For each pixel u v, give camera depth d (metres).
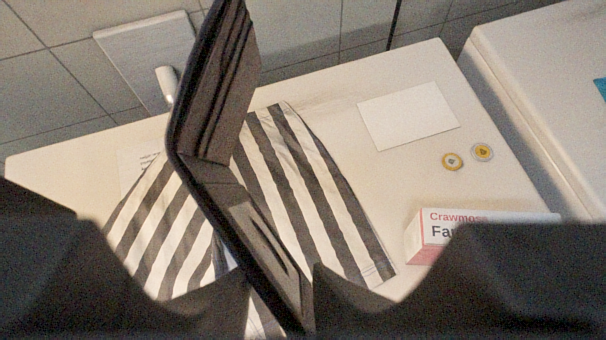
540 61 0.511
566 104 0.481
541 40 0.526
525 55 0.516
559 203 0.482
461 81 0.502
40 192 0.454
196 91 0.129
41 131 0.606
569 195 0.461
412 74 0.509
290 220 0.425
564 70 0.503
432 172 0.448
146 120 0.493
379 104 0.488
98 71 0.538
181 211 0.434
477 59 0.555
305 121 0.484
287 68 0.656
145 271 0.407
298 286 0.179
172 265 0.408
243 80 0.183
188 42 0.528
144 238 0.422
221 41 0.133
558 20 0.540
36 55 0.487
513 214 0.335
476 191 0.436
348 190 0.439
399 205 0.432
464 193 0.435
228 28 0.136
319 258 0.406
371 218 0.426
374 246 0.411
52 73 0.518
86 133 0.642
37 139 0.618
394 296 0.390
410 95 0.493
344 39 0.638
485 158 0.450
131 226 0.429
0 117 0.556
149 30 0.492
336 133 0.475
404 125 0.474
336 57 0.671
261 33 0.570
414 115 0.480
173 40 0.517
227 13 0.130
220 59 0.140
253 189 0.437
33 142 0.622
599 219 0.429
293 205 0.433
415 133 0.468
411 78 0.507
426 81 0.504
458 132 0.469
